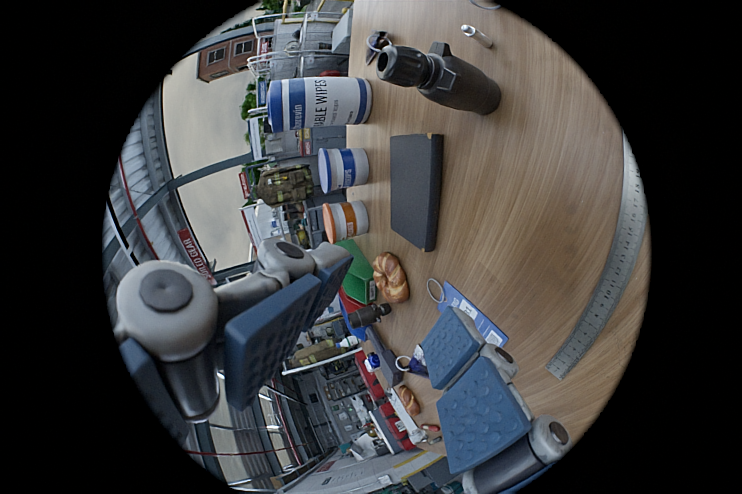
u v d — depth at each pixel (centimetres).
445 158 20.1
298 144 258.5
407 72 8.3
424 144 19.9
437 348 6.4
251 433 249.1
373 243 47.9
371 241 48.8
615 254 5.7
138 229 128.0
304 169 253.7
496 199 15.7
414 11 11.3
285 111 24.7
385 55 8.2
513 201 14.0
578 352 8.6
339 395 771.4
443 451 36.2
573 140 6.9
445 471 107.8
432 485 224.8
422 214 24.3
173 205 243.2
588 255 8.2
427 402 40.0
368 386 207.1
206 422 120.9
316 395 753.9
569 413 7.5
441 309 28.0
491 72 10.1
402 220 29.2
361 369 220.3
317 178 330.5
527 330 14.5
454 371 5.0
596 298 7.5
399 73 8.3
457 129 16.9
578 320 9.1
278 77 185.7
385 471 111.1
